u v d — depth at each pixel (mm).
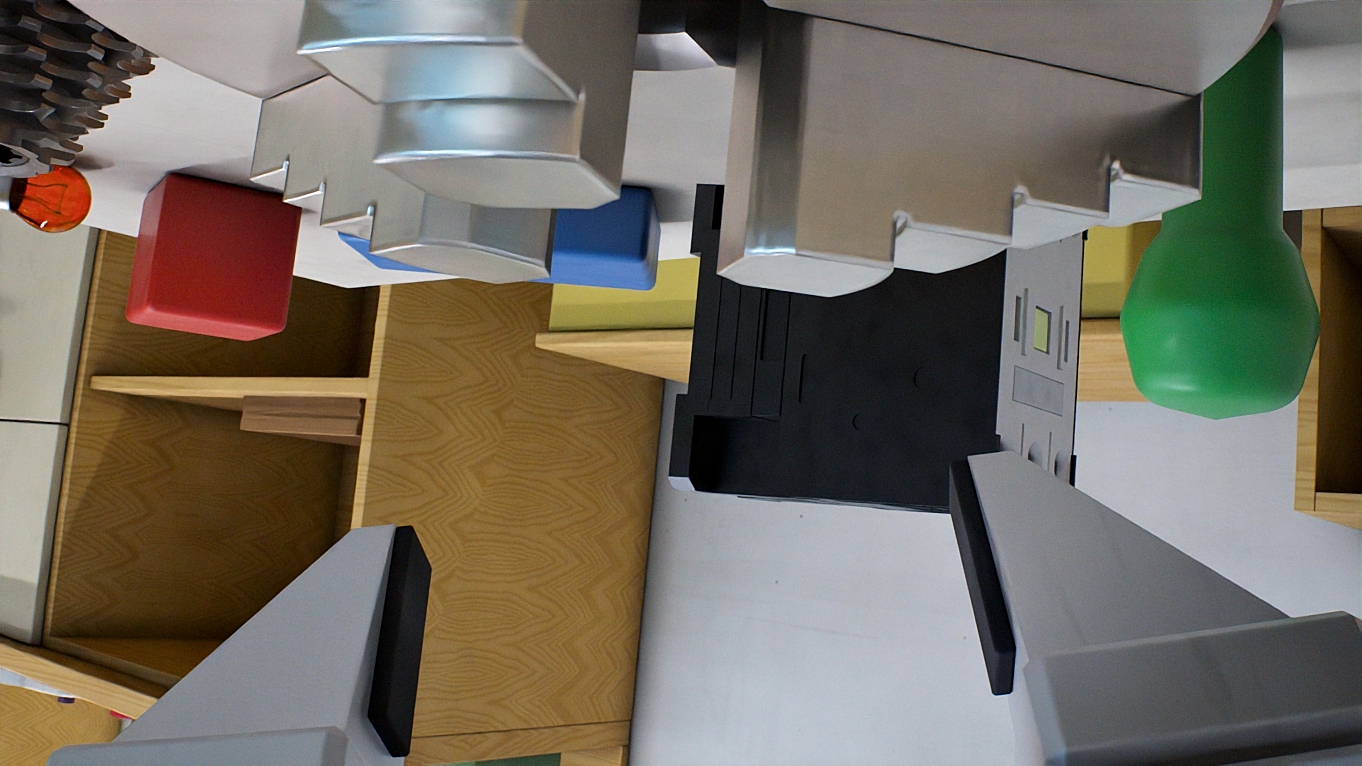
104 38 208
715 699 1667
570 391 1649
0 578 1854
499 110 77
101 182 417
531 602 1589
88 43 201
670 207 384
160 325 422
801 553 1625
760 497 326
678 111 124
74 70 204
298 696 120
